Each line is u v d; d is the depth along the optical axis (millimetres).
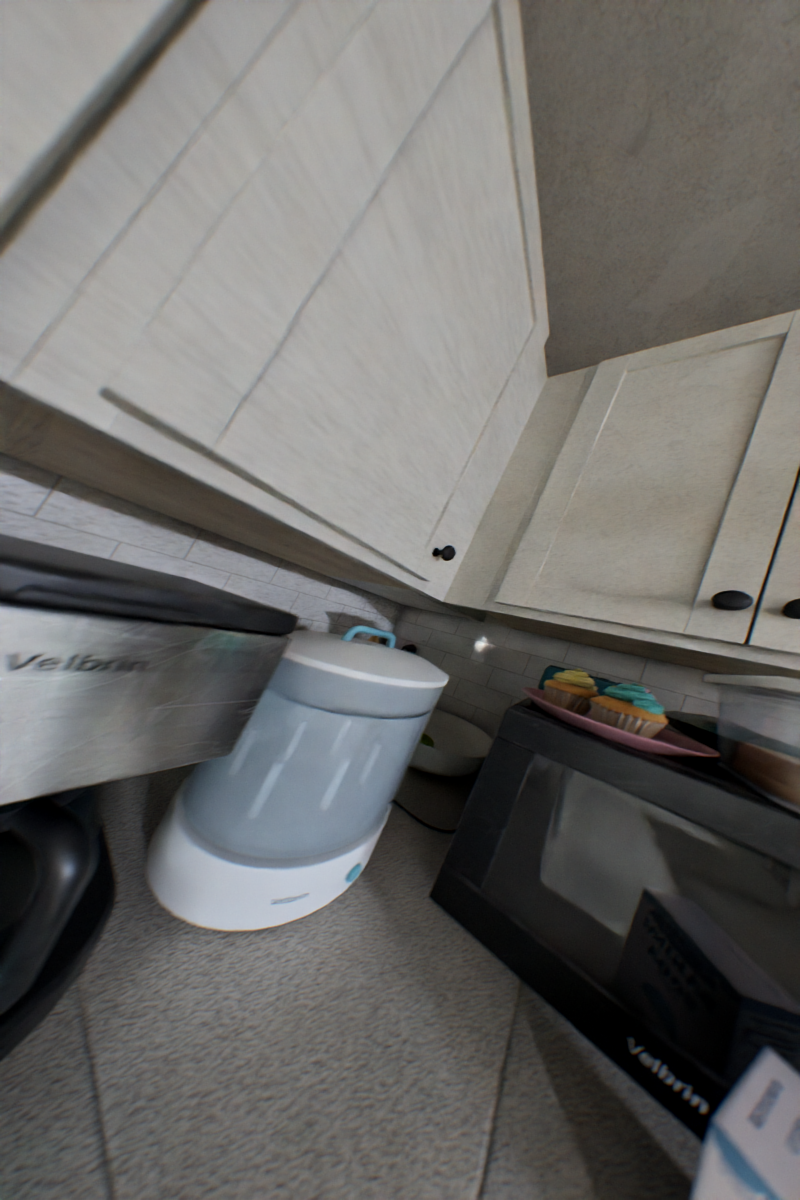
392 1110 168
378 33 200
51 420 177
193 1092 156
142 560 417
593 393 563
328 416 264
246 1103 157
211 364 184
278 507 266
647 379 526
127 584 136
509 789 293
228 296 181
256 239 183
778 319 445
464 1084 185
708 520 406
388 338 289
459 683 805
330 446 275
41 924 128
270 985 207
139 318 168
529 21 409
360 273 247
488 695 755
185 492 263
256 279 189
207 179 172
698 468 435
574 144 495
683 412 474
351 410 281
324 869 252
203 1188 133
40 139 120
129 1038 168
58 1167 129
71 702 132
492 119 307
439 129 264
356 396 280
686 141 466
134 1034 170
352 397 277
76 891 135
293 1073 171
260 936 234
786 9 363
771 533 362
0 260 131
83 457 238
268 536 375
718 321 672
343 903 278
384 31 202
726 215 525
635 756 256
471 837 295
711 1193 129
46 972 164
